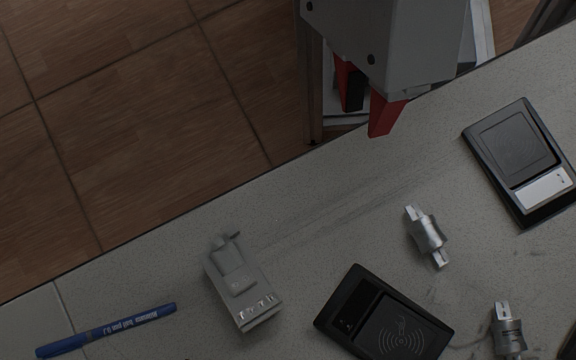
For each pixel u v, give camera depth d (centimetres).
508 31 181.7
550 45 86.1
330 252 82.4
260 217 83.5
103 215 176.8
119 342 81.4
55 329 82.0
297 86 181.2
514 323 77.1
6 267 175.2
